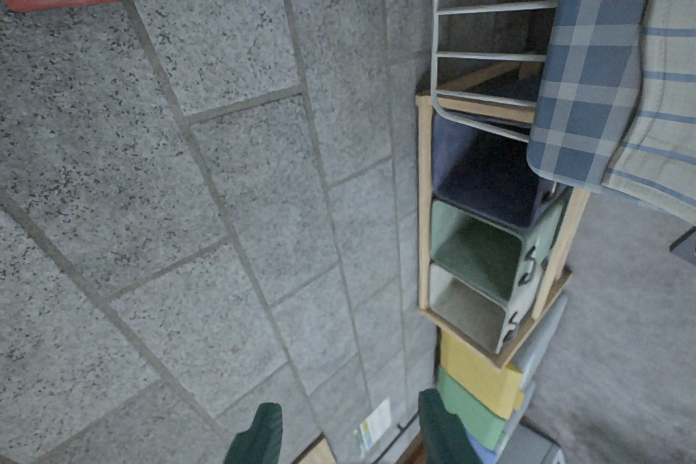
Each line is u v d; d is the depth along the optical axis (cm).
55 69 36.6
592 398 154.2
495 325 113.2
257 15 48.5
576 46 27.1
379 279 100.8
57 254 43.4
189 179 51.0
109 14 37.9
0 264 39.8
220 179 54.4
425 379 170.4
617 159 28.4
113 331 52.1
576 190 83.0
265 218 63.5
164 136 46.4
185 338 61.8
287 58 54.1
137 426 62.2
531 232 78.1
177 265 55.3
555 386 170.1
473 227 116.8
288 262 72.1
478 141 97.0
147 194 47.8
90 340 50.3
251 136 55.2
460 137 89.9
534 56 31.6
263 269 68.1
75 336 48.6
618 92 26.4
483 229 115.8
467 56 36.9
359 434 137.7
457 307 121.1
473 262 103.3
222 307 64.8
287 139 60.0
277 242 67.8
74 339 48.7
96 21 37.4
